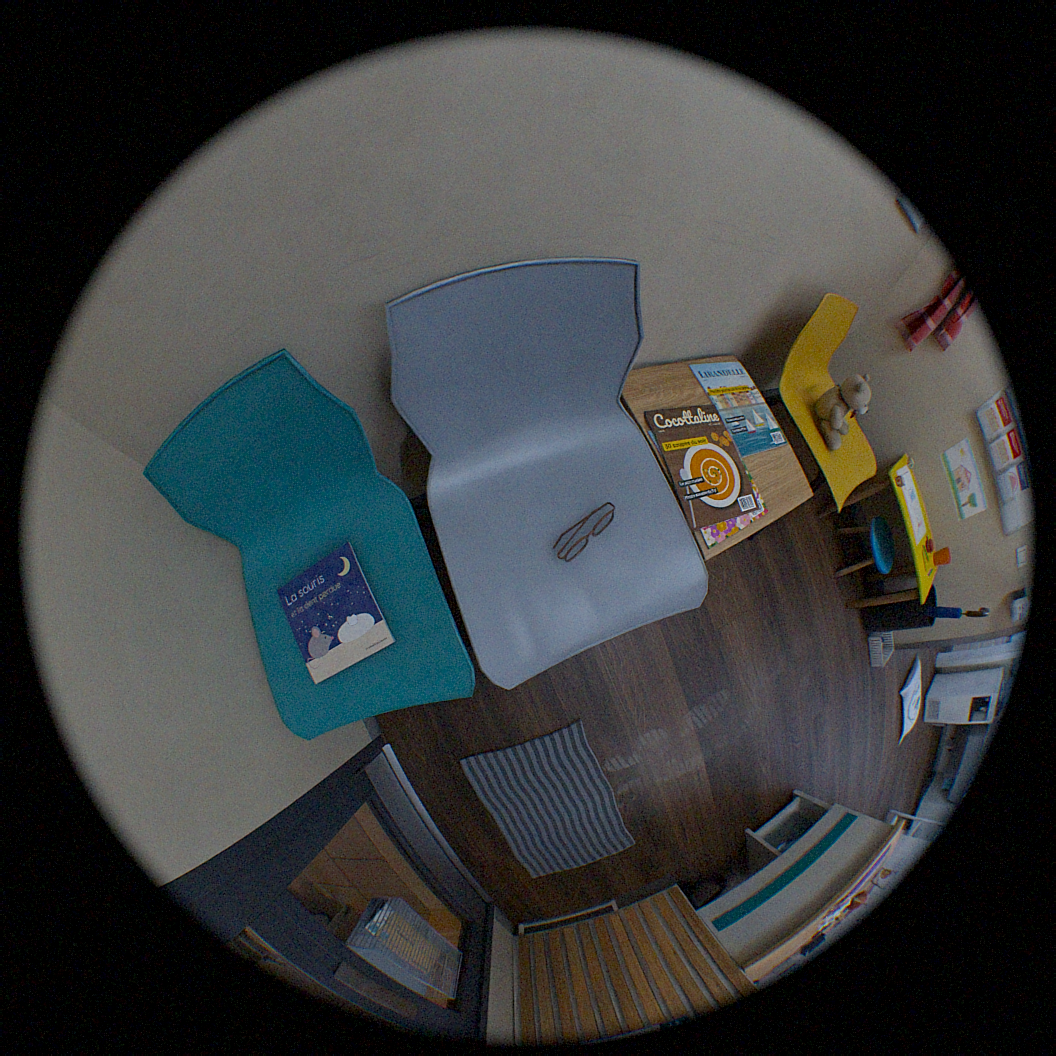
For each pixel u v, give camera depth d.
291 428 0.407
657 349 0.697
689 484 0.650
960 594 0.428
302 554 0.582
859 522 1.108
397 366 0.384
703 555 0.630
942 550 0.527
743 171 0.183
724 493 0.650
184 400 0.271
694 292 0.508
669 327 0.618
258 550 0.550
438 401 0.488
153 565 0.292
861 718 0.903
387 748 0.894
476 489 0.614
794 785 0.848
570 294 0.385
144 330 0.125
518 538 0.603
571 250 0.368
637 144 0.174
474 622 0.546
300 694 0.507
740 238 0.347
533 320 0.417
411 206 0.226
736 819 0.828
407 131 0.118
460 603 0.550
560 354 0.495
